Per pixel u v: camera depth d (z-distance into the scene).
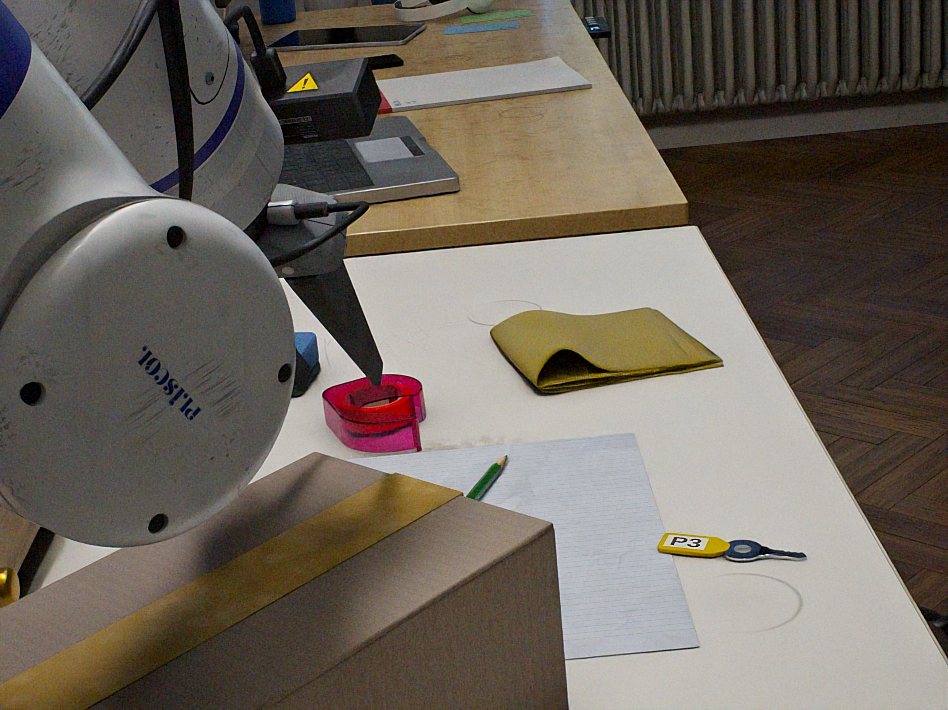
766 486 1.074
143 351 0.444
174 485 0.459
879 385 3.108
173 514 0.461
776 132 4.977
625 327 1.358
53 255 0.427
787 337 3.389
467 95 2.264
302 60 2.679
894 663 0.863
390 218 1.730
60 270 0.426
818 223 4.120
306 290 0.772
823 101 4.949
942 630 1.468
